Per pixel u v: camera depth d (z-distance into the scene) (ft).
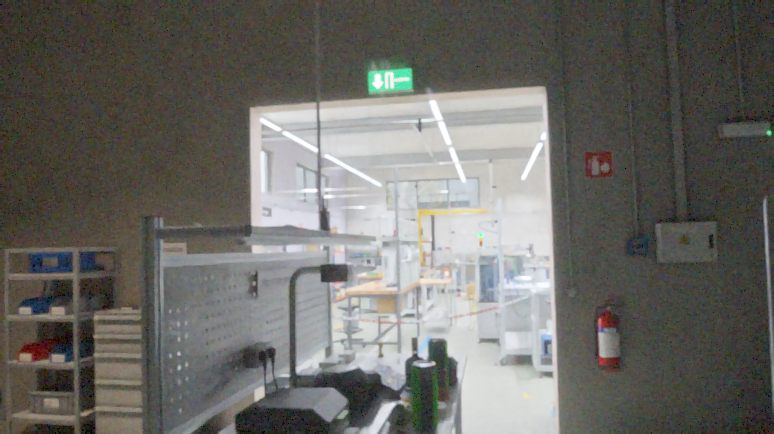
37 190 16.000
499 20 13.885
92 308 14.798
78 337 13.772
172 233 4.523
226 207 14.931
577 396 13.158
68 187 15.819
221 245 14.907
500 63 13.833
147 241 4.548
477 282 27.274
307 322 8.300
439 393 6.265
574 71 13.511
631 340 13.005
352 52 14.514
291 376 5.865
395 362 8.622
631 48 13.300
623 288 13.090
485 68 13.893
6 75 16.382
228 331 5.796
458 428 8.993
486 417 15.326
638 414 12.900
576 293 13.150
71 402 14.039
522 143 46.789
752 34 12.830
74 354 13.705
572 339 13.239
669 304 12.894
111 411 13.644
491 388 18.450
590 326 13.181
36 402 14.221
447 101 32.643
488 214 57.402
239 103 15.003
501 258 21.980
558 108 13.539
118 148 15.589
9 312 14.173
